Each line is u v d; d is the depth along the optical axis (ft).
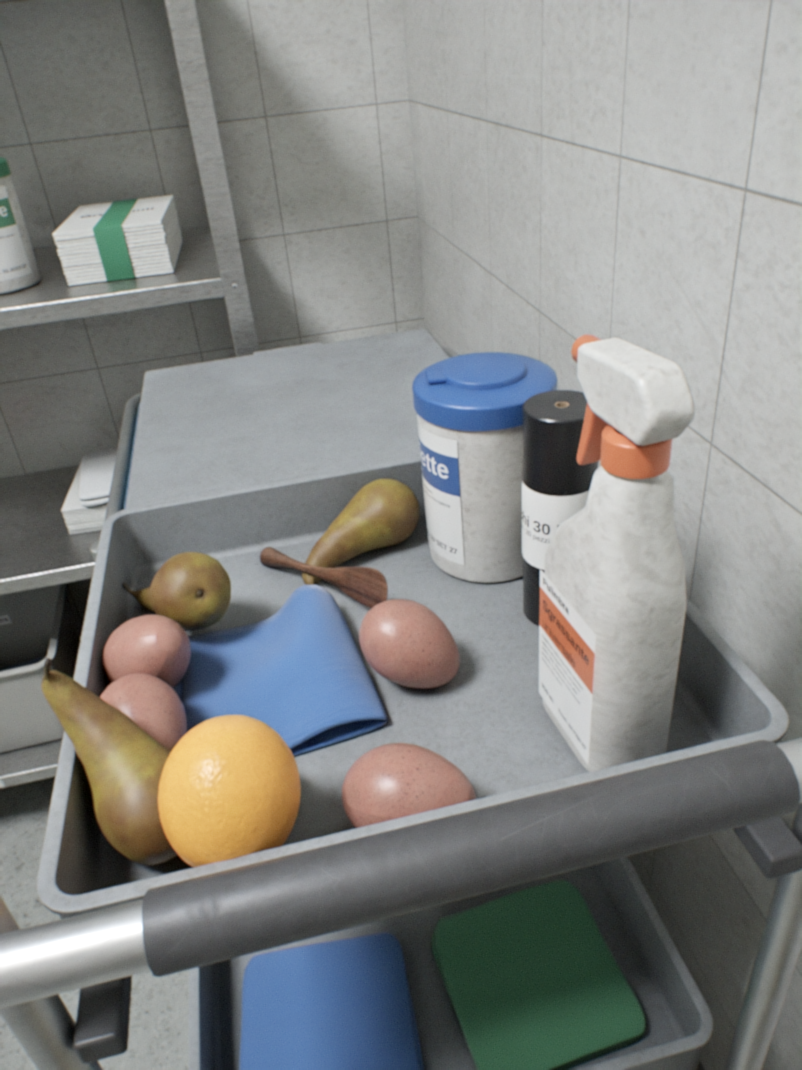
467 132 3.796
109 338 5.084
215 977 2.515
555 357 3.237
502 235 3.586
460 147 3.947
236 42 4.424
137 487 2.649
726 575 2.270
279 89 4.585
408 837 1.021
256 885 0.980
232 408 3.146
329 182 4.895
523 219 3.296
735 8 1.782
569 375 3.128
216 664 2.018
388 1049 2.242
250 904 0.966
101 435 5.394
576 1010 2.299
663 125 2.153
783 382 1.864
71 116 4.433
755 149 1.806
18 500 4.990
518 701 1.872
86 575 4.330
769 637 2.117
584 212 2.726
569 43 2.598
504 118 3.291
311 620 2.013
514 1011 2.308
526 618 2.124
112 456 4.854
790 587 1.986
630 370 1.249
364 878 0.985
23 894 4.962
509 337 3.759
